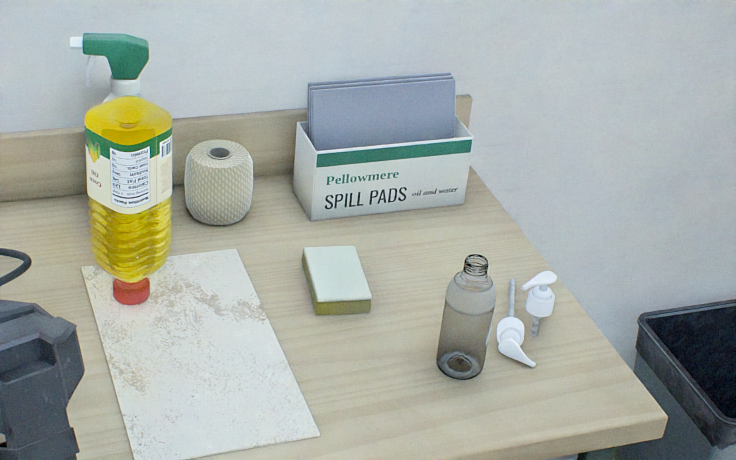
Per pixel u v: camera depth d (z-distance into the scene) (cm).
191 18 167.8
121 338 149.1
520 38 187.1
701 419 206.1
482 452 139.3
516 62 189.2
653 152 208.4
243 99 177.2
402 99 174.8
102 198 144.8
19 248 162.9
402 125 176.0
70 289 156.7
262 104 178.6
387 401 144.4
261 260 165.5
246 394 142.8
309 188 172.6
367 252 169.2
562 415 145.1
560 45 190.2
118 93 159.9
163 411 139.3
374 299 160.5
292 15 172.5
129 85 159.3
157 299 156.0
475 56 186.2
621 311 227.0
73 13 162.0
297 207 176.9
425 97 175.9
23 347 90.8
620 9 190.2
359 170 172.2
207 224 171.4
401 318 157.7
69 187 173.4
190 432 136.9
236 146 171.6
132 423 137.3
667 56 198.2
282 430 138.4
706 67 202.1
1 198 170.9
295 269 164.4
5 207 170.5
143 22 165.9
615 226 214.8
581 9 187.9
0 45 161.2
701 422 206.2
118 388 141.8
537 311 153.6
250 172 169.8
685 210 218.3
